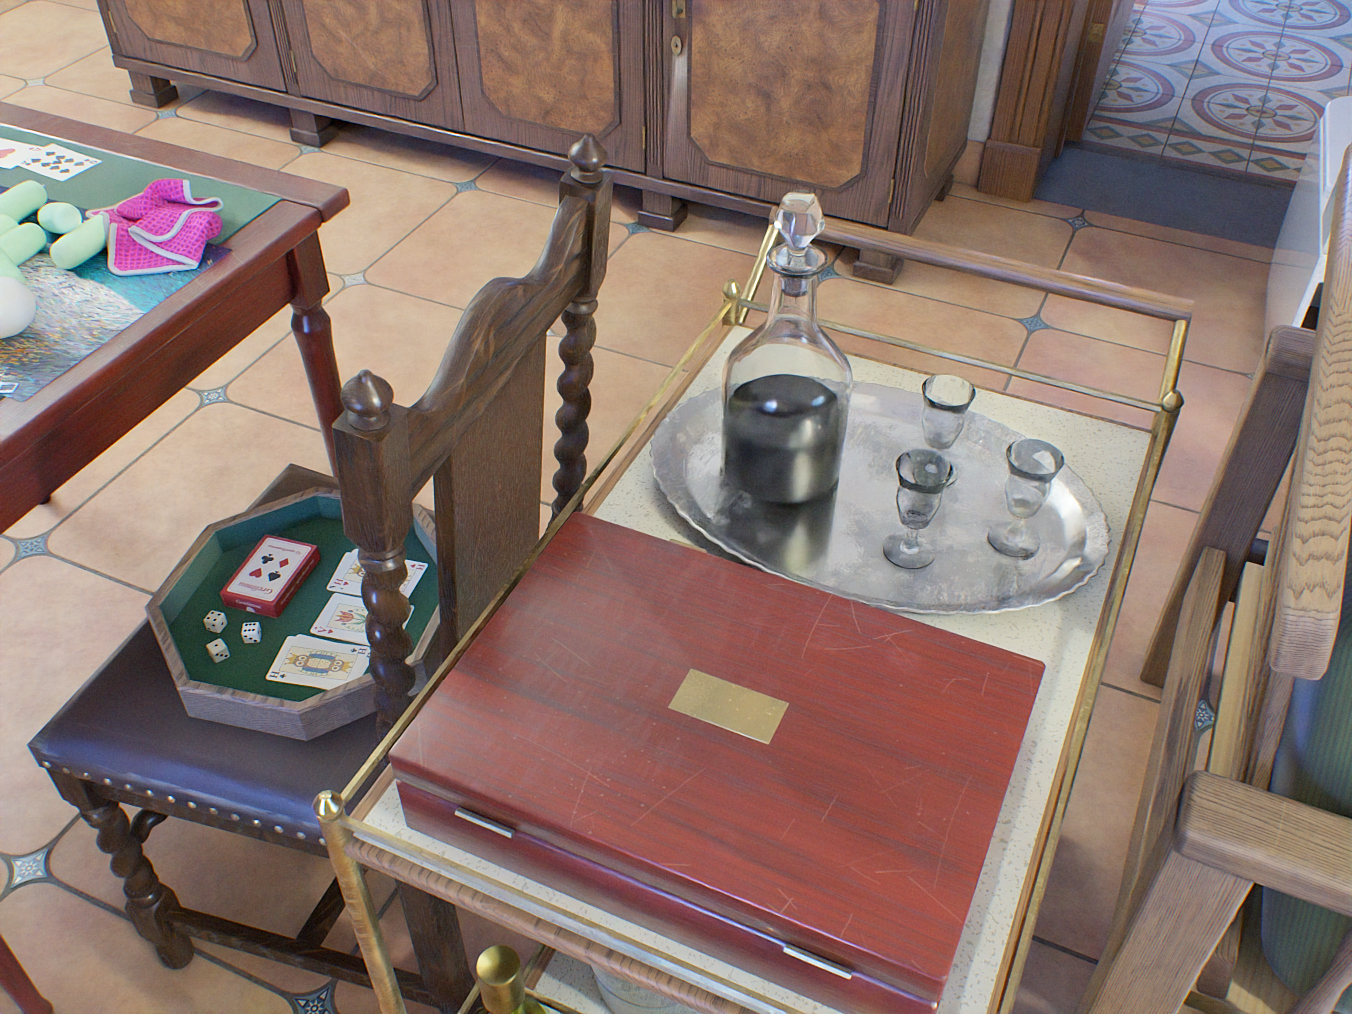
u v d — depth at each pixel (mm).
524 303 978
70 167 1491
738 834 742
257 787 1172
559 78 2669
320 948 1411
